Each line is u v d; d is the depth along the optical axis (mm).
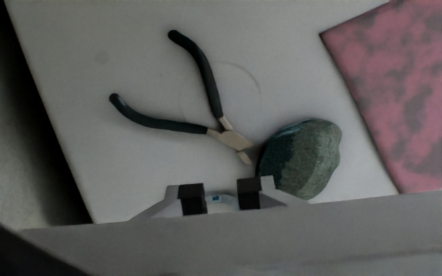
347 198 518
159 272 173
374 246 173
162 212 229
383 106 502
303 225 189
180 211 239
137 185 511
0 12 614
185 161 509
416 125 505
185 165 509
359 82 498
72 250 189
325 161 473
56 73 494
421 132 506
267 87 501
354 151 511
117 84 497
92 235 198
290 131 486
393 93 500
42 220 527
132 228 199
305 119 506
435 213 186
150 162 508
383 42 494
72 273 95
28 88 625
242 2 489
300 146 476
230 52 495
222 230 192
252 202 239
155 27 491
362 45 494
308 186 474
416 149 509
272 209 203
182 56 495
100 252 187
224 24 492
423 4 489
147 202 514
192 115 503
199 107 502
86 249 189
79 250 189
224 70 498
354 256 170
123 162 508
